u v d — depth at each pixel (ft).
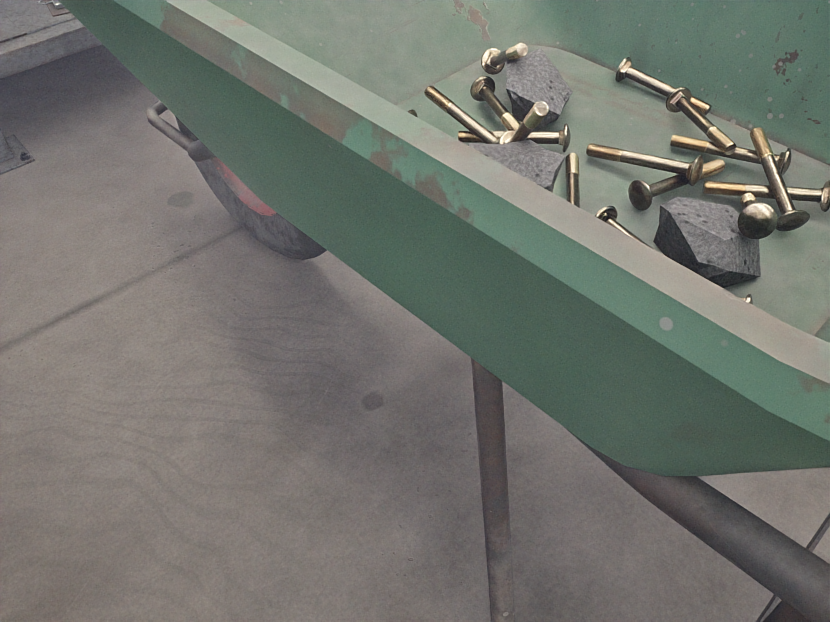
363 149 0.784
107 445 2.878
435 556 2.563
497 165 0.721
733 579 2.500
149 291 3.453
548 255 0.660
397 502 2.705
